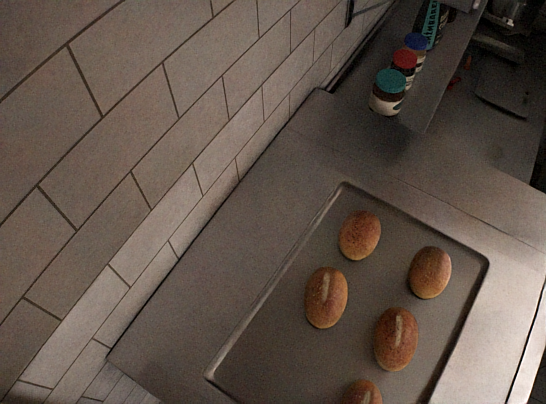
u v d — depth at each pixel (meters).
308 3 0.717
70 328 0.538
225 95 0.625
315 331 0.674
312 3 0.731
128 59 0.412
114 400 0.776
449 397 0.610
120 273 0.595
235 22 0.550
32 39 0.301
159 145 0.537
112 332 0.651
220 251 0.755
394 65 1.023
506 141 1.521
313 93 0.949
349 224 0.727
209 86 0.574
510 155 1.486
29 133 0.345
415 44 1.016
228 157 0.738
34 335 0.472
